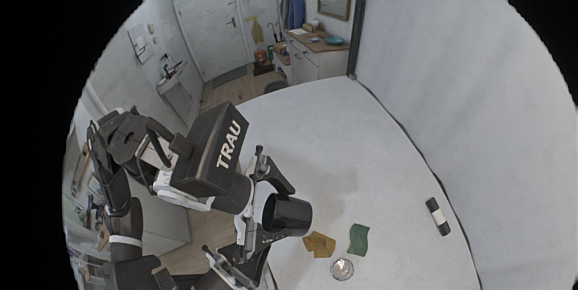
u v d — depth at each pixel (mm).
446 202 645
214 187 90
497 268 390
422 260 555
